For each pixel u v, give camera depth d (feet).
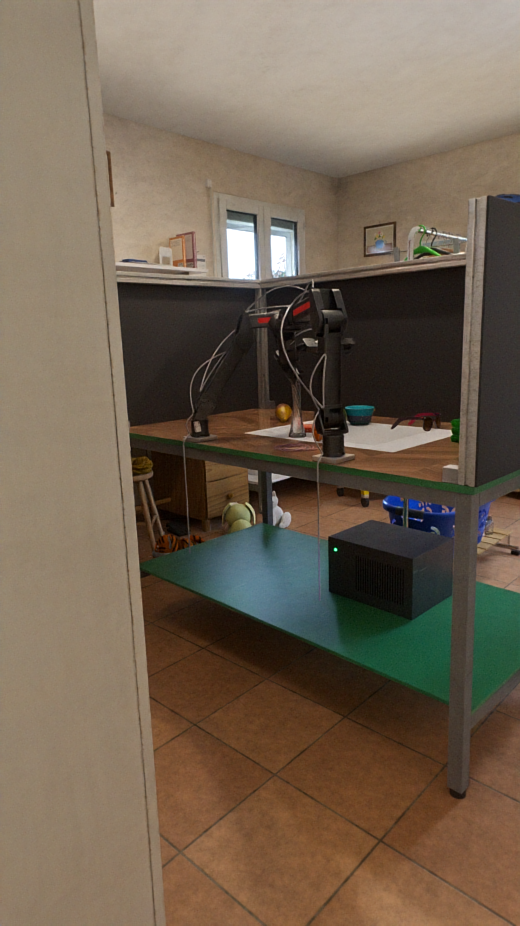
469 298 4.234
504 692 5.430
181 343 8.591
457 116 12.344
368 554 6.816
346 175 16.546
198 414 6.759
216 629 8.108
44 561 2.301
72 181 2.210
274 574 7.938
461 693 4.857
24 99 2.056
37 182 2.118
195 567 8.274
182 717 6.257
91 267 2.303
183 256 12.484
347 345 7.189
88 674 2.506
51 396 2.244
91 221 2.282
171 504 12.815
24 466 2.199
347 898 4.219
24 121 2.063
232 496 12.404
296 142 13.587
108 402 2.425
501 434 4.615
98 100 2.255
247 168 14.306
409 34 8.898
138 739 2.744
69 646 2.424
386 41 9.079
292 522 12.634
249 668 7.131
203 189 13.418
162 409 8.498
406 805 5.013
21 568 2.236
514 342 4.574
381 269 7.823
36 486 2.242
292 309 5.860
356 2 7.997
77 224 2.243
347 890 4.278
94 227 2.294
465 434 4.426
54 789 2.452
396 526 7.491
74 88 2.178
